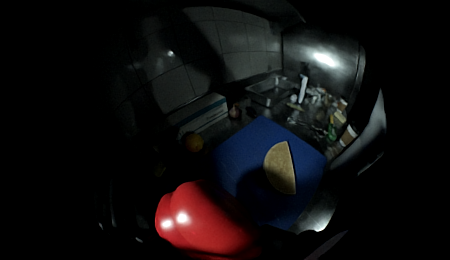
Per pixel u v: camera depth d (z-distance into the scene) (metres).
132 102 0.243
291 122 0.298
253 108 0.400
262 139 0.258
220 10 0.183
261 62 0.525
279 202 0.131
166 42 0.200
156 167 0.251
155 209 0.148
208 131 0.347
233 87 0.497
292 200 0.123
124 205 0.097
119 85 0.165
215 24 0.239
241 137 0.278
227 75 0.456
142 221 0.099
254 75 0.533
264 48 0.459
